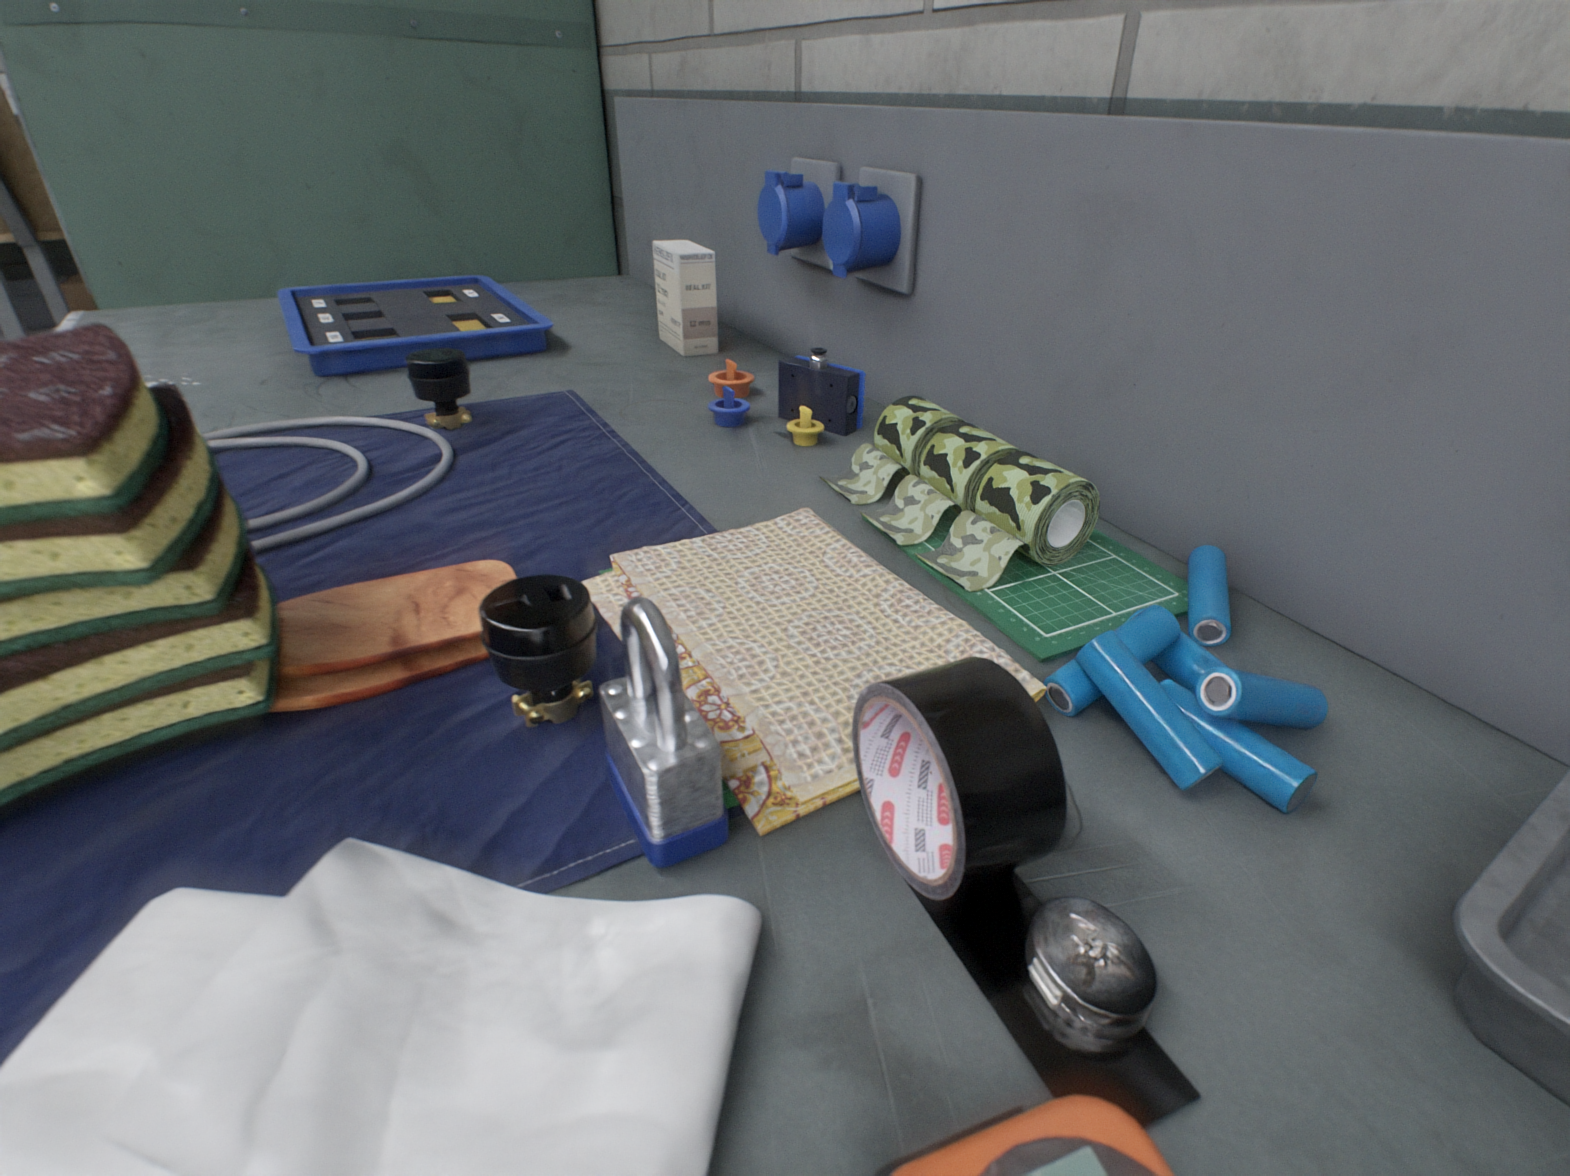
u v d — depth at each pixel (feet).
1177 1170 0.685
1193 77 1.427
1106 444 1.732
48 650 0.887
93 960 0.802
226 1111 0.616
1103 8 1.543
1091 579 1.542
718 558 1.472
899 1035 0.779
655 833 0.901
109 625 0.910
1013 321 1.875
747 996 0.807
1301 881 0.956
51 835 0.932
